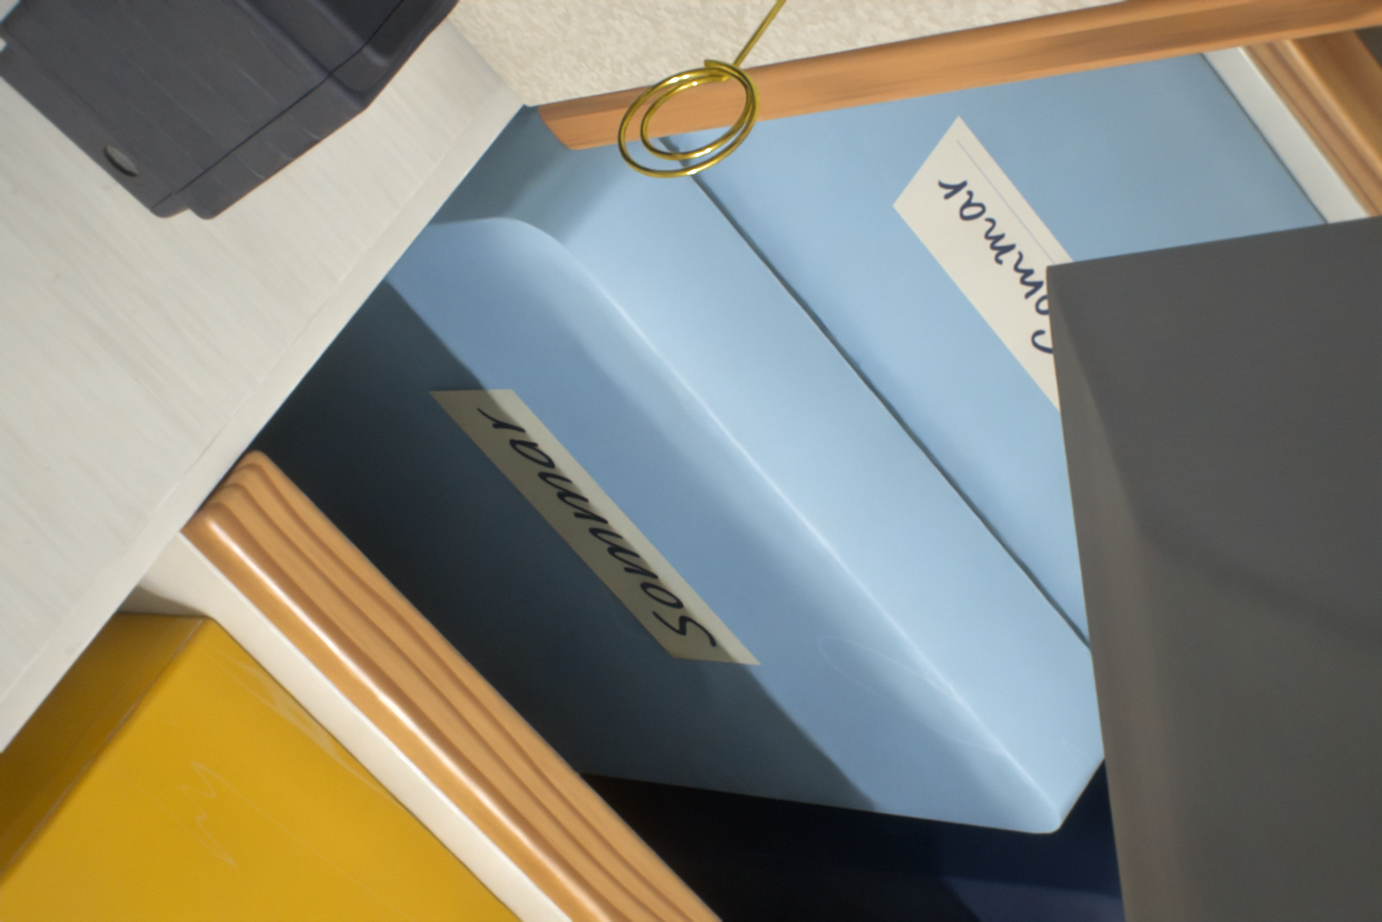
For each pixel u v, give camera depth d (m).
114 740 0.853
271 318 0.796
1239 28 0.645
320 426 1.097
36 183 0.764
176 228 0.783
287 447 1.129
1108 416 0.069
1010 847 1.077
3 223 0.759
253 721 0.874
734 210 0.937
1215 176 1.050
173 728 0.861
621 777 1.191
